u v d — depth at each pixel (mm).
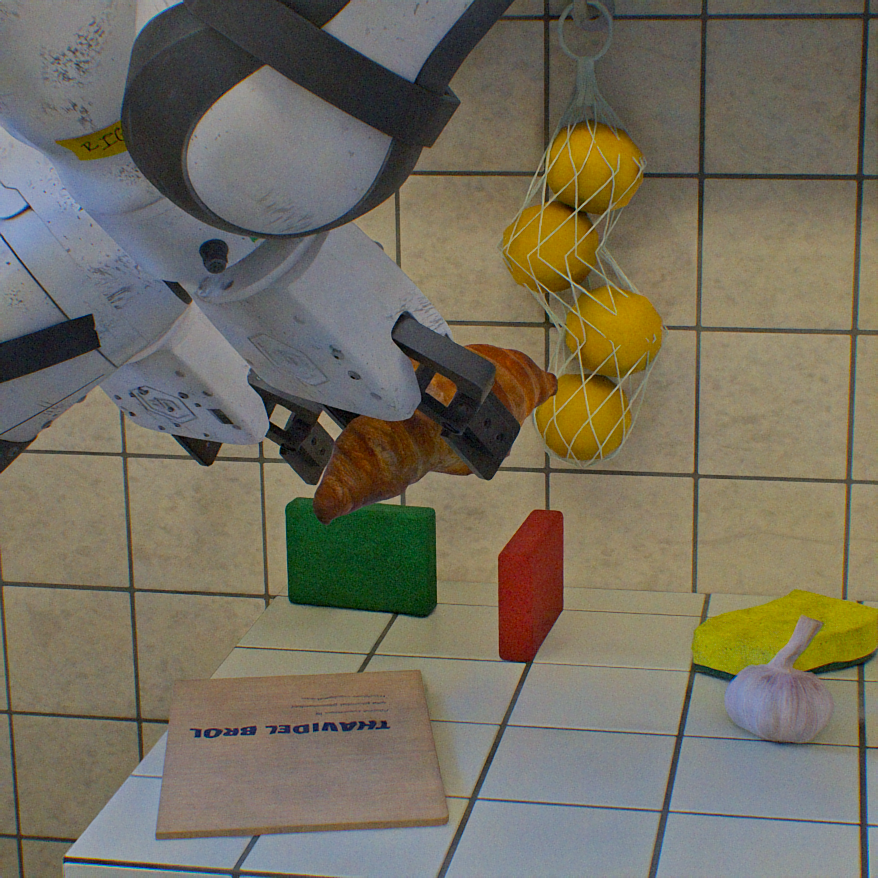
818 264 1314
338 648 1288
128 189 787
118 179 785
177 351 1099
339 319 849
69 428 1443
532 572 1242
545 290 1298
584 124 1270
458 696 1207
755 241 1318
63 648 1488
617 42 1302
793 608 1268
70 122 757
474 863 996
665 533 1379
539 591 1264
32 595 1482
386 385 874
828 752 1119
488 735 1148
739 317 1332
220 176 668
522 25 1311
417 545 1328
